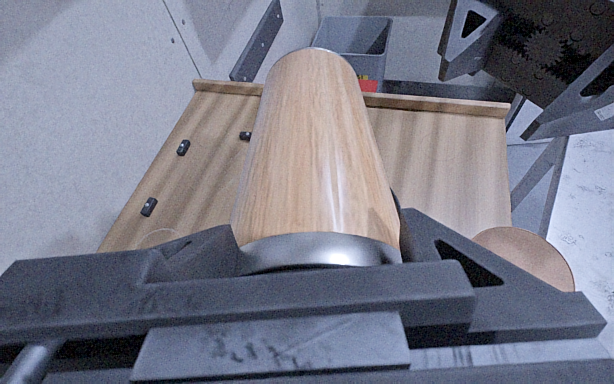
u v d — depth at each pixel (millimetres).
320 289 51
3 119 348
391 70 1565
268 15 901
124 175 519
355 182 128
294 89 173
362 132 159
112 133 485
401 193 472
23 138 369
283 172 130
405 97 545
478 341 70
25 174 377
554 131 157
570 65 181
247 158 161
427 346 56
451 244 89
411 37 1400
